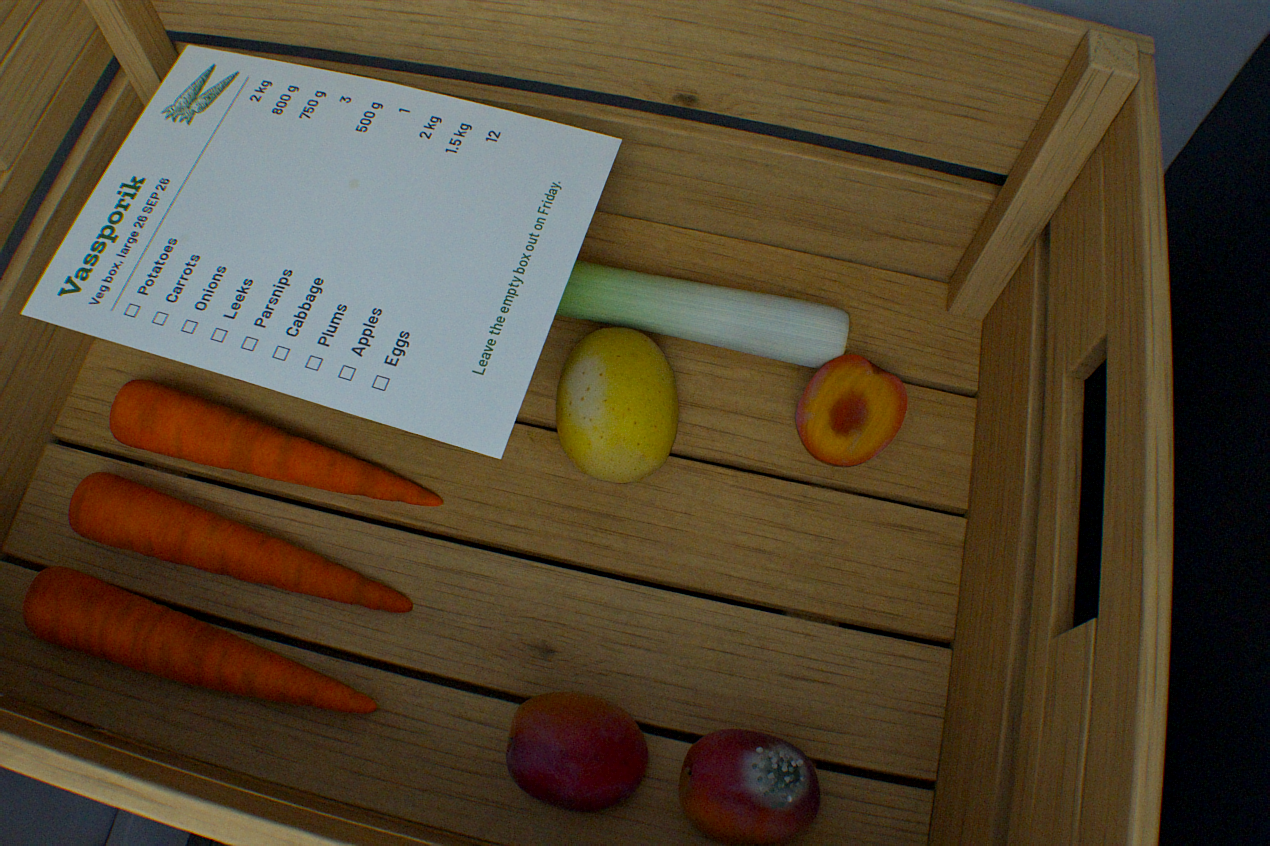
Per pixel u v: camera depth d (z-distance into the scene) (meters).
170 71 0.412
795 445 0.457
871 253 0.490
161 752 0.397
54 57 0.392
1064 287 0.371
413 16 0.404
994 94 0.373
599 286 0.456
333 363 0.356
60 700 0.399
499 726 0.403
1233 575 0.306
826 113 0.407
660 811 0.391
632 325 0.464
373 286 0.369
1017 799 0.307
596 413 0.409
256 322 0.361
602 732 0.364
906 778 0.417
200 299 0.365
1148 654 0.246
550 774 0.357
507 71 0.425
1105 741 0.255
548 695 0.376
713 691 0.411
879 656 0.418
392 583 0.426
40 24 0.378
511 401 0.354
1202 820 0.284
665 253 0.497
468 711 0.405
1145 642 0.248
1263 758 0.261
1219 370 0.350
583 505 0.443
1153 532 0.259
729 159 0.449
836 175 0.442
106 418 0.454
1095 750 0.260
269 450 0.428
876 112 0.399
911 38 0.358
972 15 0.341
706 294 0.455
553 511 0.441
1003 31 0.343
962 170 0.486
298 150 0.394
